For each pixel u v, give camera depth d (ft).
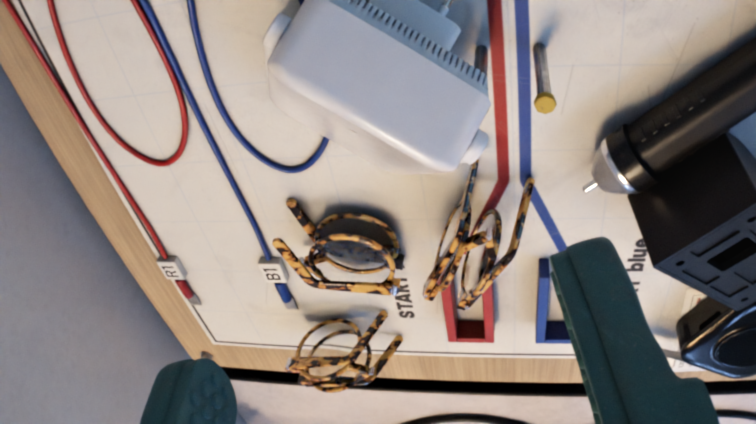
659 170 0.865
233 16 0.889
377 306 1.379
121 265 1.552
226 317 1.522
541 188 1.047
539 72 0.791
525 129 0.962
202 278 1.411
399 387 1.846
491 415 1.874
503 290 1.269
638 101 0.885
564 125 0.943
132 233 1.330
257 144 1.075
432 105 0.656
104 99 1.047
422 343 1.465
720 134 0.805
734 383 1.626
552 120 0.940
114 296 1.517
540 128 0.955
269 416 2.143
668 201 0.881
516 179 1.042
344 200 1.145
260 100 1.002
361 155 0.889
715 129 0.794
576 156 0.984
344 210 1.165
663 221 0.878
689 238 0.830
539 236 1.135
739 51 0.763
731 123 0.783
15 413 1.143
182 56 0.956
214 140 1.083
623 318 0.271
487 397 1.789
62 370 1.303
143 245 1.356
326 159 1.077
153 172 1.170
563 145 0.972
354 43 0.637
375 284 1.168
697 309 1.194
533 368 1.481
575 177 1.016
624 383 0.240
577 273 0.305
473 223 1.137
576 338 0.275
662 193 0.895
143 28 0.925
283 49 0.630
